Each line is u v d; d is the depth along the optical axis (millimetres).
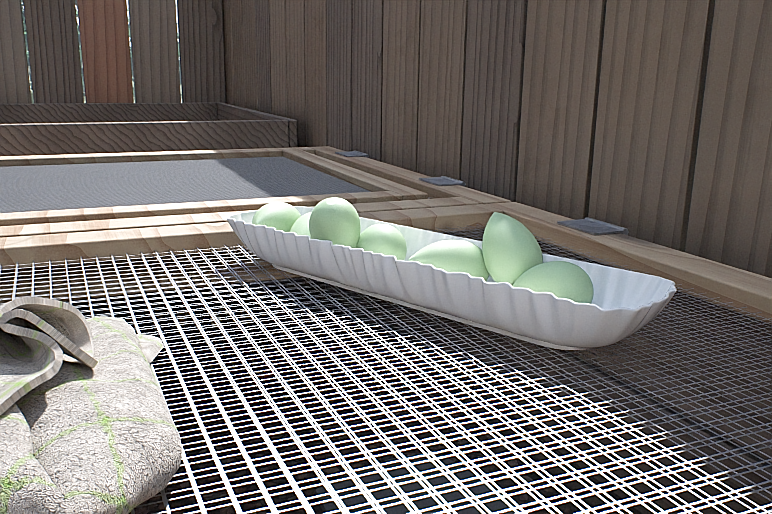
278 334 1082
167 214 789
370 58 1355
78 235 684
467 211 827
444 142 1131
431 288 503
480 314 482
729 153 658
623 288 494
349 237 569
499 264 508
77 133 1505
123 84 2311
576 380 791
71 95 2259
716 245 681
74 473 265
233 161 1264
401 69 1242
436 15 1117
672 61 708
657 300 476
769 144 621
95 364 336
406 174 1102
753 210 641
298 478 819
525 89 928
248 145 1653
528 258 504
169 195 932
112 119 2248
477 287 473
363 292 566
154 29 2309
